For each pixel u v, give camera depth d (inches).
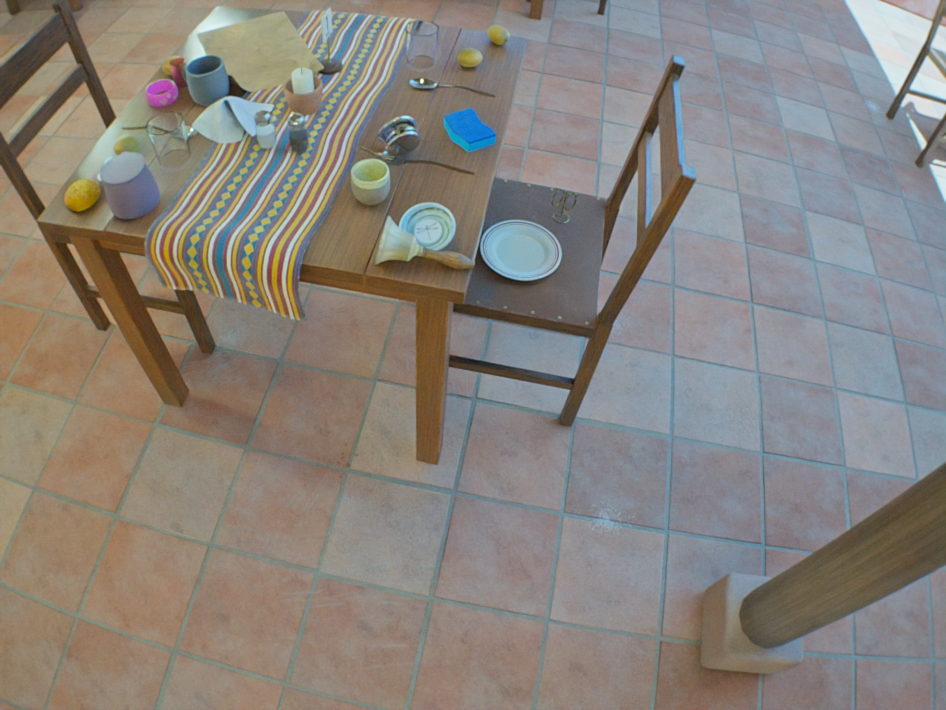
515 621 59.04
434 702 54.49
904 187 100.79
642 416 72.15
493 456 68.50
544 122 100.79
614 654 57.57
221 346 74.12
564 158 96.01
